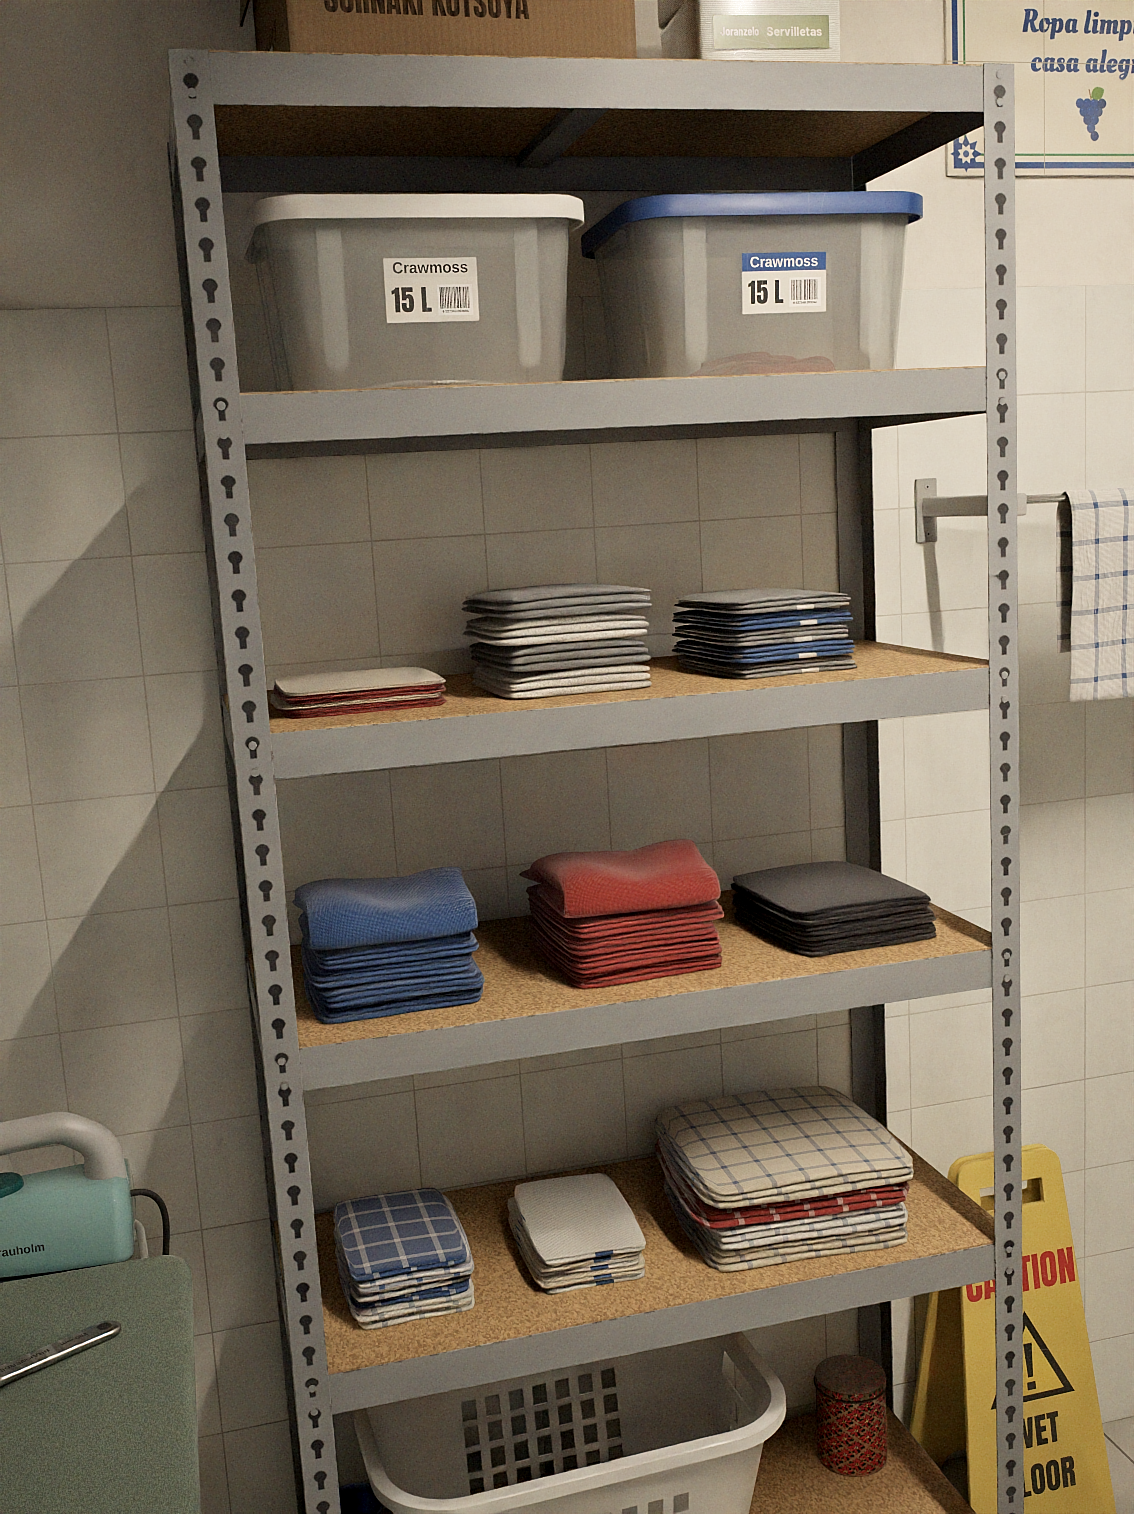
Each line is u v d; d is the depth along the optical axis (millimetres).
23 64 1753
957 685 1725
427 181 1871
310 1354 1638
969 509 1988
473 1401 2143
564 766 2039
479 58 1487
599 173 1925
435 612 1962
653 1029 1689
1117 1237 2393
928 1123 2271
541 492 1976
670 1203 1995
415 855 2003
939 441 2112
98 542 1842
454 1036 1630
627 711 1626
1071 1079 2326
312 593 1918
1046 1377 2154
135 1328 1238
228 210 1834
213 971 1956
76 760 1873
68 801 1878
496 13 1542
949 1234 1876
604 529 2005
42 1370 1183
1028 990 2282
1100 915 2296
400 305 1579
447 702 1683
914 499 2115
